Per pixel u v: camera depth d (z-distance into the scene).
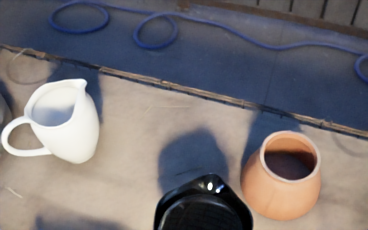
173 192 0.448
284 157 0.618
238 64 1.842
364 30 1.844
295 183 0.493
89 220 0.566
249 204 0.567
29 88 0.737
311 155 0.555
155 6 2.153
